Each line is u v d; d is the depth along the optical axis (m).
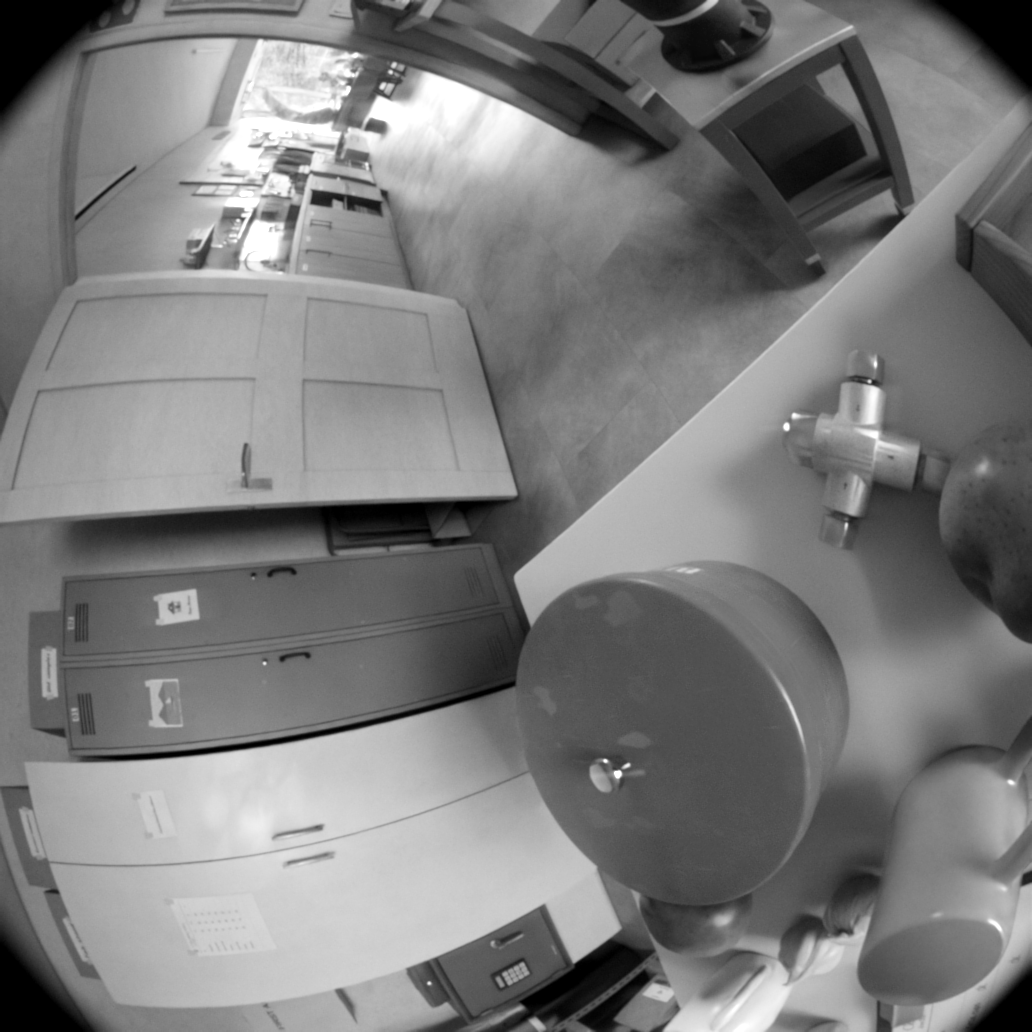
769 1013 0.108
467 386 1.725
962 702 0.110
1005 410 0.091
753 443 0.213
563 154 1.268
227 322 1.187
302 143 4.739
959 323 0.102
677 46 0.279
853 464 0.144
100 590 0.851
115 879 0.437
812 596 0.188
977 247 0.067
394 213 3.020
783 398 0.194
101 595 0.848
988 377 0.096
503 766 1.338
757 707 0.133
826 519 0.163
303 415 1.268
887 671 0.149
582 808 0.215
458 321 1.861
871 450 0.135
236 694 1.003
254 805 0.858
